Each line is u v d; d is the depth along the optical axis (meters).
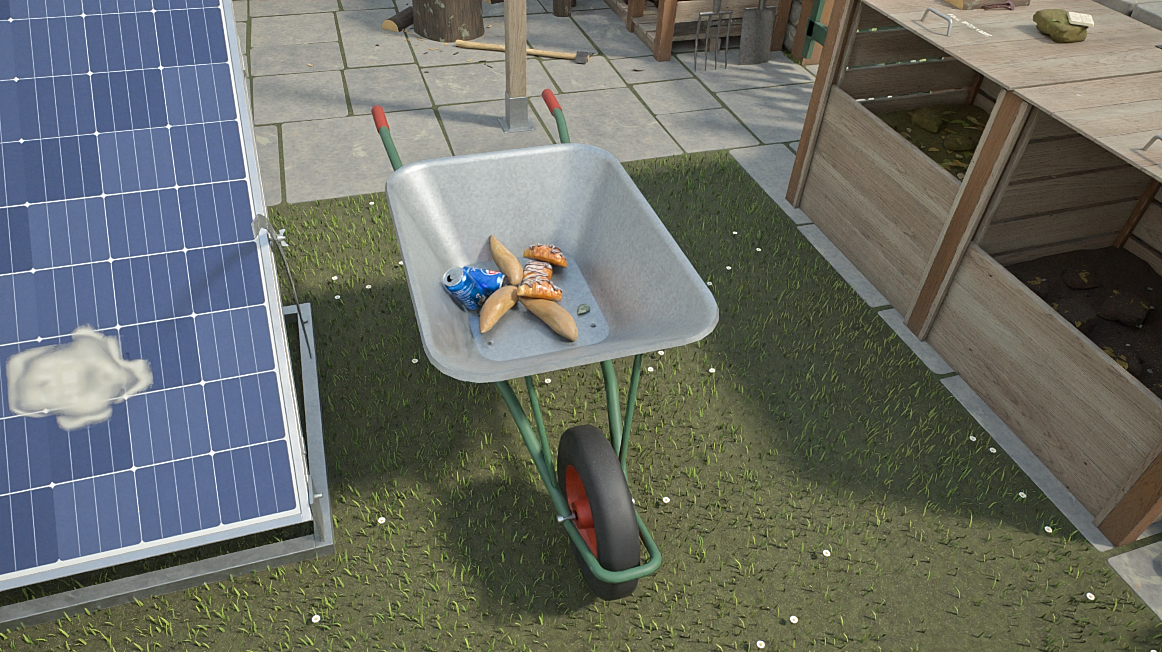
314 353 2.241
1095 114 1.837
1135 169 2.281
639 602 1.740
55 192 1.744
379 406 2.151
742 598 1.758
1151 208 2.377
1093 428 1.922
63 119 1.788
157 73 1.862
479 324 1.867
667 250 1.788
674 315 1.716
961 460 2.092
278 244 1.869
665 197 3.037
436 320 1.625
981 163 2.091
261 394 1.729
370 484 1.952
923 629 1.720
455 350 1.641
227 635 1.644
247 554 1.745
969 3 2.354
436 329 1.583
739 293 2.581
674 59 4.066
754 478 2.004
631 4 4.233
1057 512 1.976
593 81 3.817
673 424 2.129
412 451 2.037
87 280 1.712
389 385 2.213
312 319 2.381
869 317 2.533
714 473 2.023
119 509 1.613
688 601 1.747
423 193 2.019
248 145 1.861
